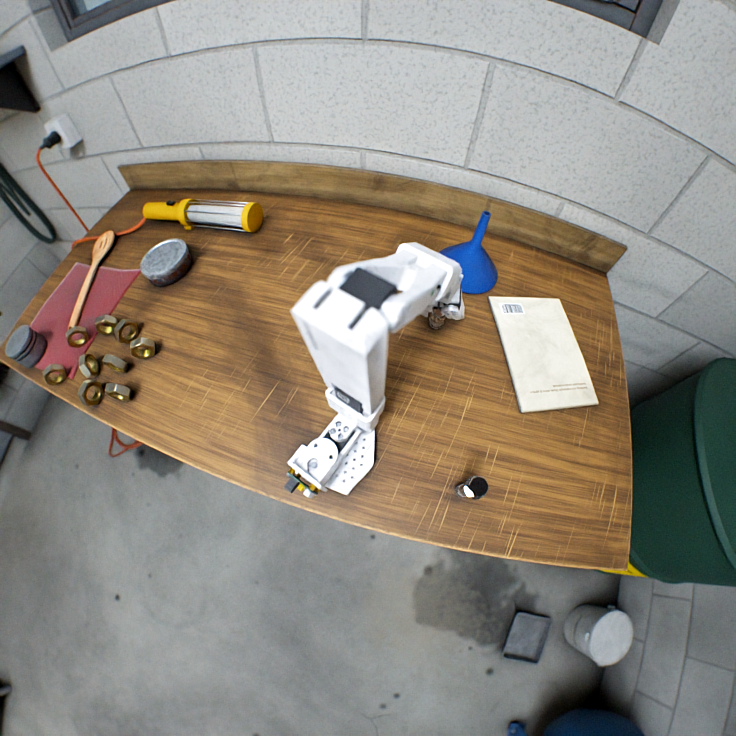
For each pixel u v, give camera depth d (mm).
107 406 393
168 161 581
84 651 765
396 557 1076
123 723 647
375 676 866
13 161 581
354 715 789
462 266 487
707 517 377
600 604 964
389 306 175
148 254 489
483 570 1054
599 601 970
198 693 774
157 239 559
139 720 671
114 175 640
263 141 521
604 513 352
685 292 518
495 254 555
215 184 624
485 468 381
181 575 987
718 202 331
